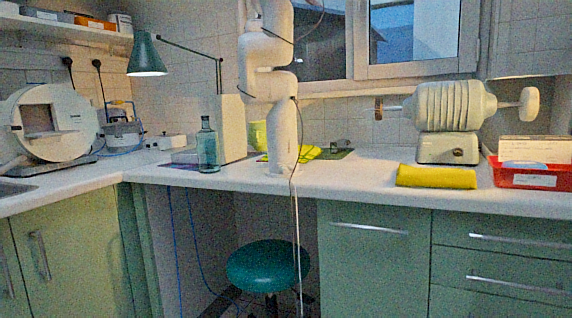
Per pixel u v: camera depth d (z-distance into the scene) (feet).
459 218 2.449
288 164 3.112
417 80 4.329
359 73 4.560
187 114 5.822
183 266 4.653
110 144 5.344
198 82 5.570
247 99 2.972
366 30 4.402
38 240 3.028
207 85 5.503
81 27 4.613
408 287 2.736
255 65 2.877
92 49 5.540
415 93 3.346
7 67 4.311
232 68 5.223
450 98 3.132
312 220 5.190
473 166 3.113
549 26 3.455
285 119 3.031
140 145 5.586
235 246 5.896
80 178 3.606
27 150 3.740
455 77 4.134
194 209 4.829
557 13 3.405
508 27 3.605
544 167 2.339
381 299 2.866
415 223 2.597
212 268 5.285
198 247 4.943
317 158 3.890
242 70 2.850
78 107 4.229
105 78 5.778
